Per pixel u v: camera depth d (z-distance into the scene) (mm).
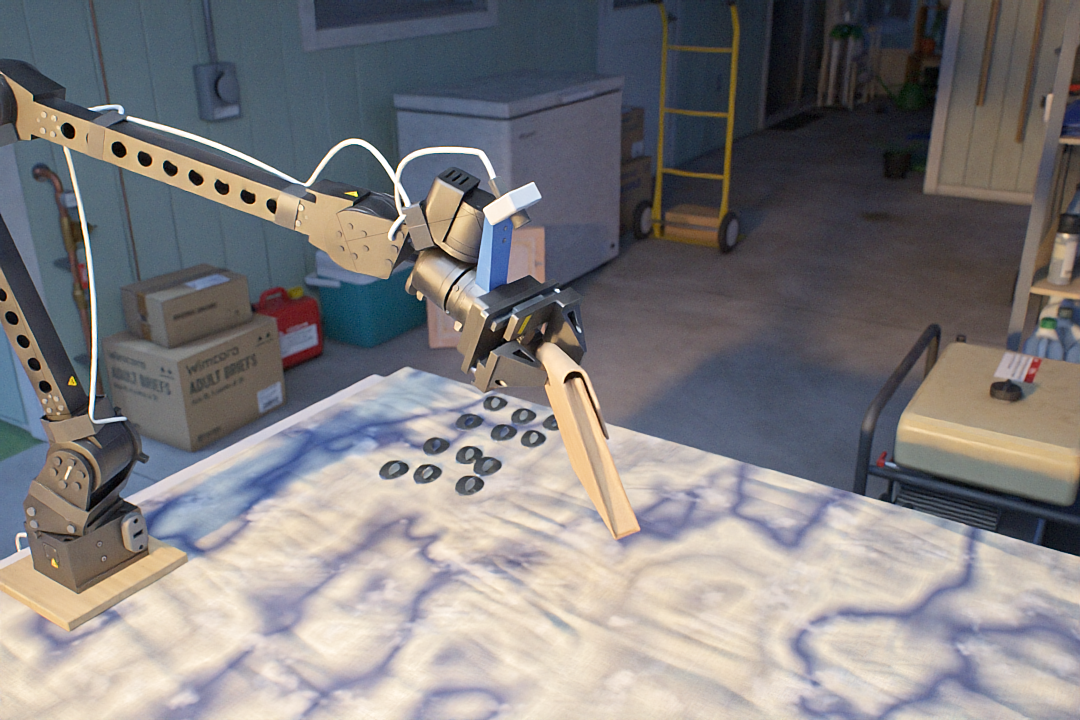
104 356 3043
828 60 8513
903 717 962
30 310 1060
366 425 1551
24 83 954
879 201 5655
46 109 950
